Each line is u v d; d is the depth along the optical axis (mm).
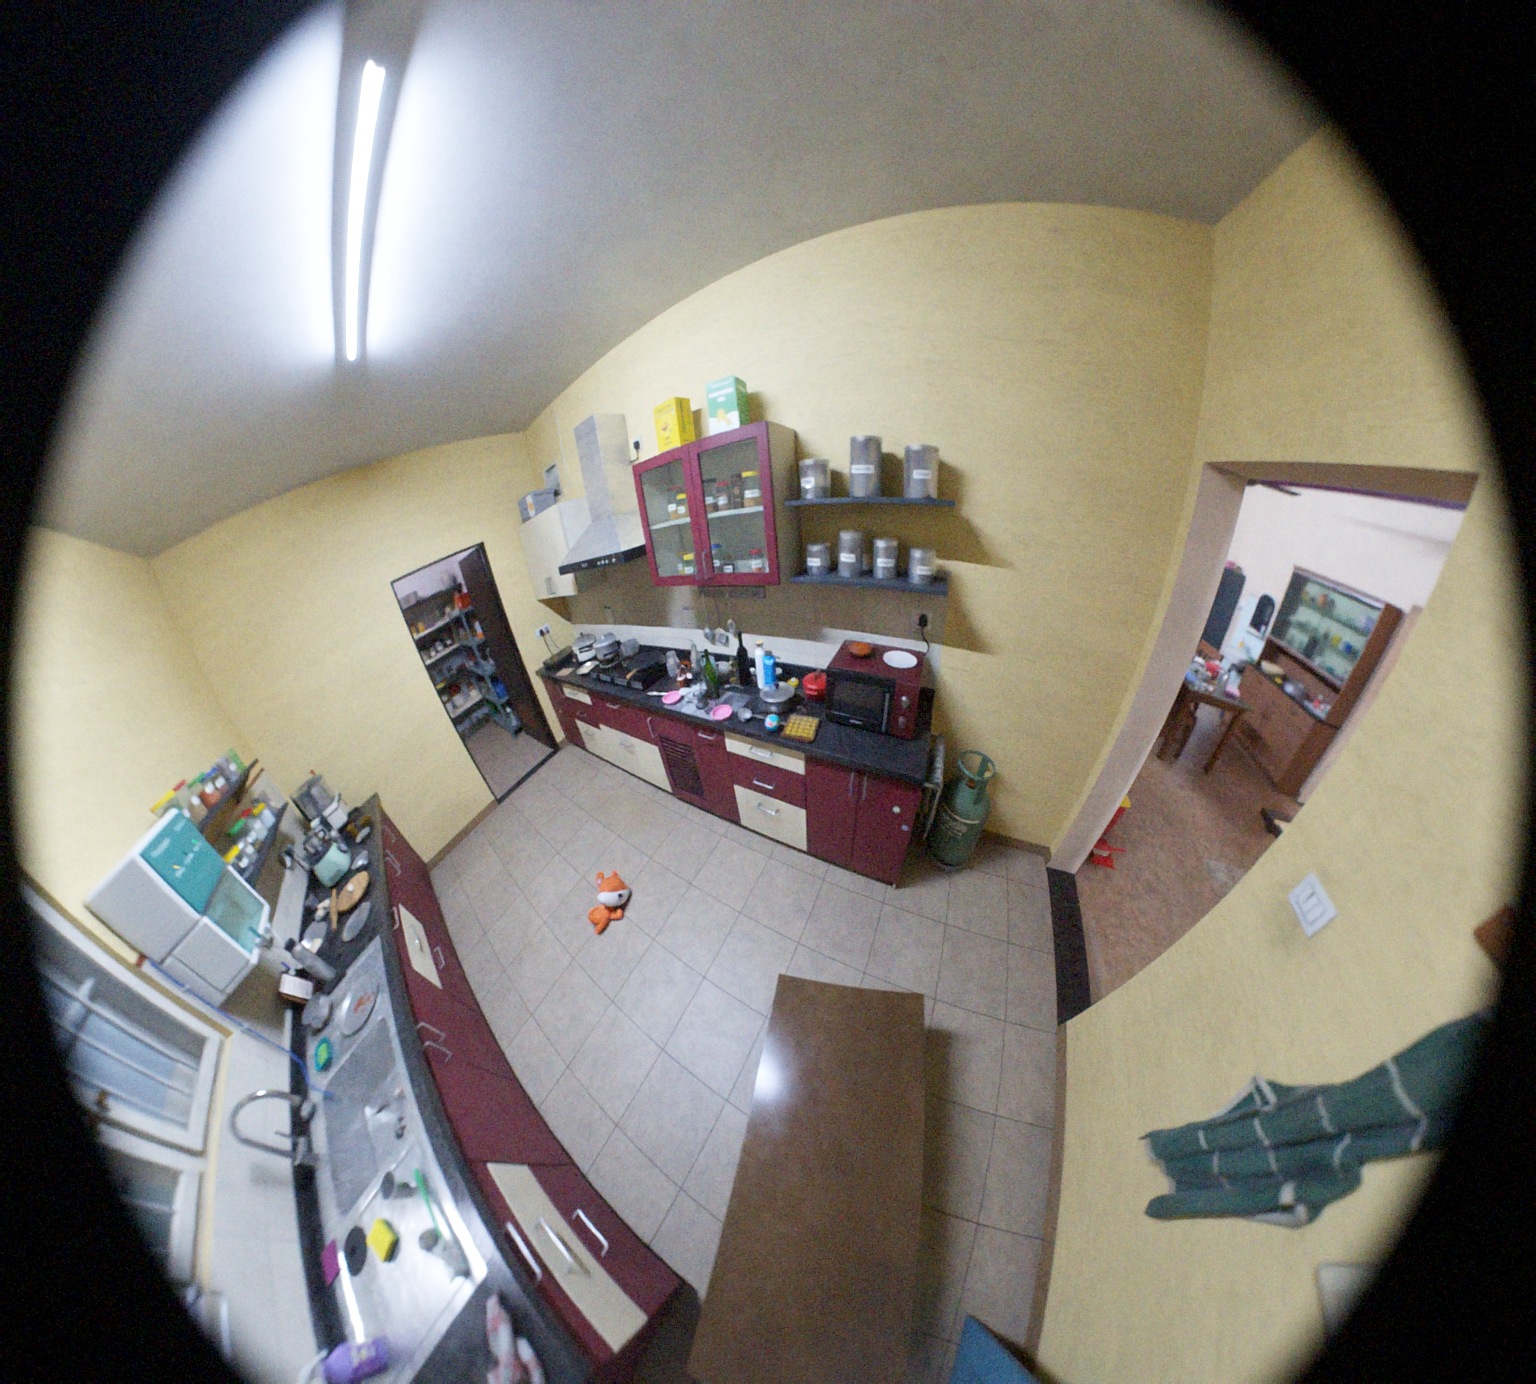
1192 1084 290
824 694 1780
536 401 1720
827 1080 841
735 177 501
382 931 798
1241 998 257
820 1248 465
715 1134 972
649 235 684
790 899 1851
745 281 1017
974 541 1220
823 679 1787
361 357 470
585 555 1875
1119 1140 416
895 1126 696
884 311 895
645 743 2364
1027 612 1229
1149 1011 544
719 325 1185
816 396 1218
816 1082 840
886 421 1148
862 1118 734
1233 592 1967
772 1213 550
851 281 872
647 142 329
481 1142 500
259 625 694
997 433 952
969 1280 418
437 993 922
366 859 1047
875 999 1025
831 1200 564
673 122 290
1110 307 469
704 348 1280
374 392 675
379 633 1501
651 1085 1122
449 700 3495
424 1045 593
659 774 2488
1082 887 1489
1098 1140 489
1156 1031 484
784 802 1868
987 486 1079
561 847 2264
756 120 315
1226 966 331
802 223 725
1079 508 907
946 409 1006
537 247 546
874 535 1441
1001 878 1699
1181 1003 435
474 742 3722
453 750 2208
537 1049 1183
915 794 1382
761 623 2021
